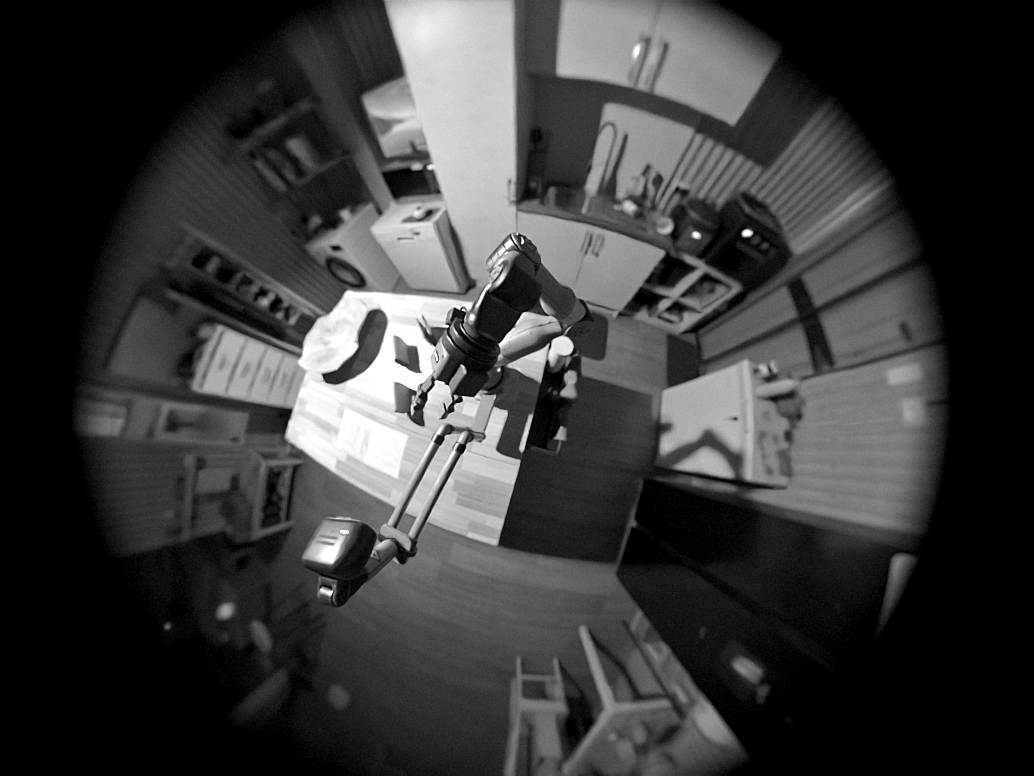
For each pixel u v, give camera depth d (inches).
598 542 49.49
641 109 17.03
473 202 36.60
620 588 44.63
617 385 60.90
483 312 6.89
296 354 57.71
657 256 36.50
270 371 38.30
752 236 22.51
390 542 9.23
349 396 25.60
